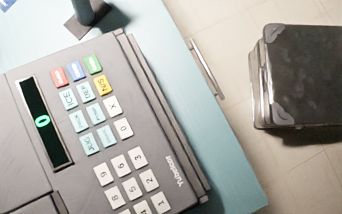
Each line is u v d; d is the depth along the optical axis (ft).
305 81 4.145
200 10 5.494
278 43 4.218
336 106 4.096
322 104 4.101
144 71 2.019
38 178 1.611
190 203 1.757
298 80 4.147
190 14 5.485
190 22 5.465
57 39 2.363
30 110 1.656
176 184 1.766
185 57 2.334
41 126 1.649
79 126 1.702
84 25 2.358
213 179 2.214
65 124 1.704
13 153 1.629
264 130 5.203
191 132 2.260
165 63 2.329
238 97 5.281
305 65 4.175
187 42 5.415
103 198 1.653
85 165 1.675
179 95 2.296
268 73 4.219
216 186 2.208
